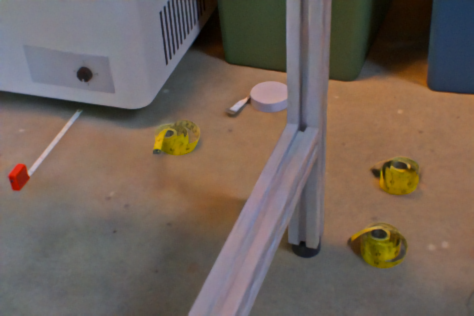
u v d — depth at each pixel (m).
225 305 0.687
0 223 1.119
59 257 1.058
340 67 1.351
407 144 1.218
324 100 0.896
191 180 1.174
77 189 1.170
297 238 1.014
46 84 1.281
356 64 1.344
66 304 0.990
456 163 1.175
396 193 1.119
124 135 1.274
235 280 0.709
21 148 1.259
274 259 1.033
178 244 1.065
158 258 1.046
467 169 1.162
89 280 1.021
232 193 1.145
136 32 1.180
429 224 1.073
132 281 1.015
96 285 1.013
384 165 1.155
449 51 1.271
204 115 1.309
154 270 1.029
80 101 1.283
